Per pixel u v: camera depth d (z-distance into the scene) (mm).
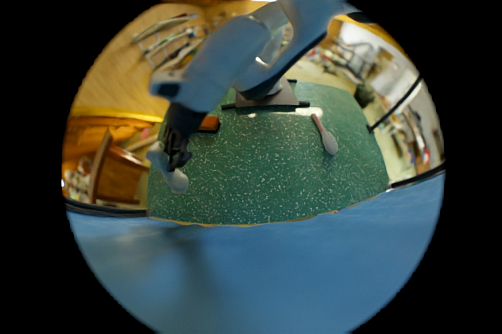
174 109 137
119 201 779
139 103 847
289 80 533
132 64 433
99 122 402
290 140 428
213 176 401
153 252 99
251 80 189
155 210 368
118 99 485
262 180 389
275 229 262
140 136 1531
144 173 1287
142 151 1413
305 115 464
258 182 388
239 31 71
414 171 958
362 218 164
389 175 1067
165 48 862
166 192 390
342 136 427
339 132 434
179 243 161
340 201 348
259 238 210
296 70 1828
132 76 547
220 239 216
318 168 391
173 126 153
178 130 160
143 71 692
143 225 209
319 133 434
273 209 359
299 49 116
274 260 110
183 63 1568
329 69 1956
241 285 70
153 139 1321
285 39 2316
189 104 131
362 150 403
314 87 534
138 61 501
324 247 119
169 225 302
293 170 393
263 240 193
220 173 403
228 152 425
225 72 118
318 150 411
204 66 101
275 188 379
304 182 379
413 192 105
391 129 1350
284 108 479
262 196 374
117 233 98
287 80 534
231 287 67
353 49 1281
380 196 307
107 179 582
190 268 90
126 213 234
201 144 443
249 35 78
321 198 359
